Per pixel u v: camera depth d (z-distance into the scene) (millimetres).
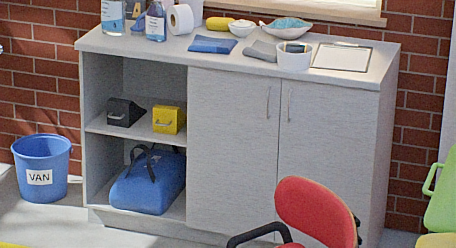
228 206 4717
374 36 4746
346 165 4474
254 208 4681
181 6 4707
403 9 4663
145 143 5273
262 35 4770
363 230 4561
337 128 4425
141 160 5038
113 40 4661
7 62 5367
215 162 4656
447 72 4706
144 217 4894
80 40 4650
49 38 5244
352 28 4763
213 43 4621
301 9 4795
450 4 4593
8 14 5264
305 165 4531
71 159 5463
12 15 5259
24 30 5270
